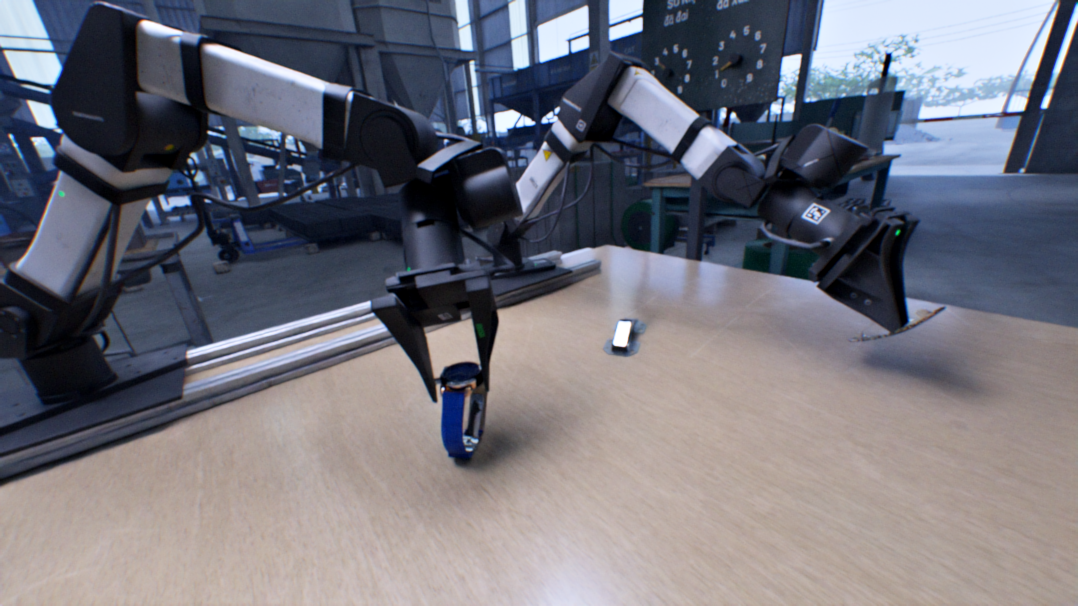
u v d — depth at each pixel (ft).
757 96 4.443
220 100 1.160
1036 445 1.186
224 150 46.435
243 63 1.127
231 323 9.502
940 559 0.900
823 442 1.258
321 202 26.500
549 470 1.231
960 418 1.315
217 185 31.250
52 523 1.176
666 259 3.285
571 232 10.170
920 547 0.928
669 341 1.956
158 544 1.083
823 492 1.086
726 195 1.720
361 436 1.447
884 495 1.064
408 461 1.311
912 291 8.400
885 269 1.399
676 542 0.982
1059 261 9.431
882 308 1.449
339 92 1.121
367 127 1.130
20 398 1.645
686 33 4.820
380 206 21.466
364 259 14.724
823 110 27.392
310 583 0.951
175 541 1.088
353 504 1.162
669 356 1.822
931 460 1.162
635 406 1.497
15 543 1.119
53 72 39.757
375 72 31.516
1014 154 23.315
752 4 4.238
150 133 1.202
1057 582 0.839
